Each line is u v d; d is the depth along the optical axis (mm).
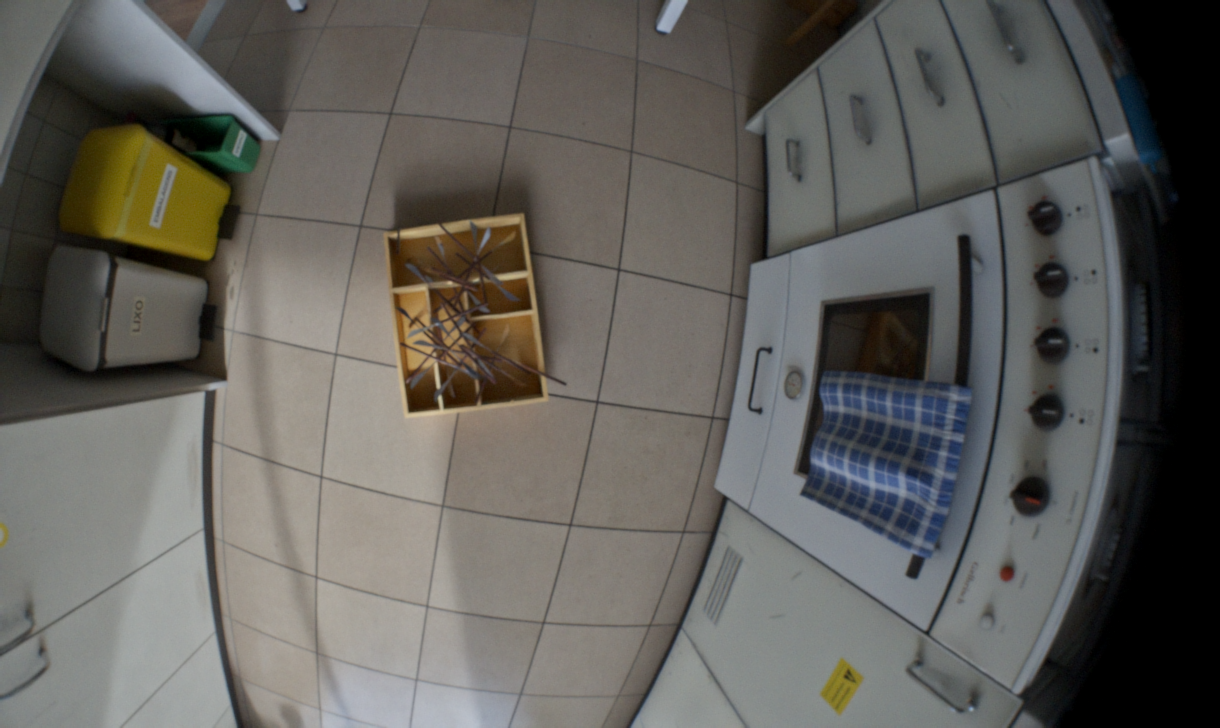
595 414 931
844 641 340
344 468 926
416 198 950
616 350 936
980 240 263
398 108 960
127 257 946
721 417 929
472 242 936
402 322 926
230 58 972
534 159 953
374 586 913
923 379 352
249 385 934
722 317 938
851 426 437
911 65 346
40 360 528
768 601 550
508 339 924
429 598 913
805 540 509
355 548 918
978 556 190
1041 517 129
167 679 535
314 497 923
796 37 914
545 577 914
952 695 136
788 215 753
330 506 922
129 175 563
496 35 968
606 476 924
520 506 922
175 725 497
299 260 945
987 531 191
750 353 837
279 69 968
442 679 900
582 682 898
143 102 689
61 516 367
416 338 924
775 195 807
